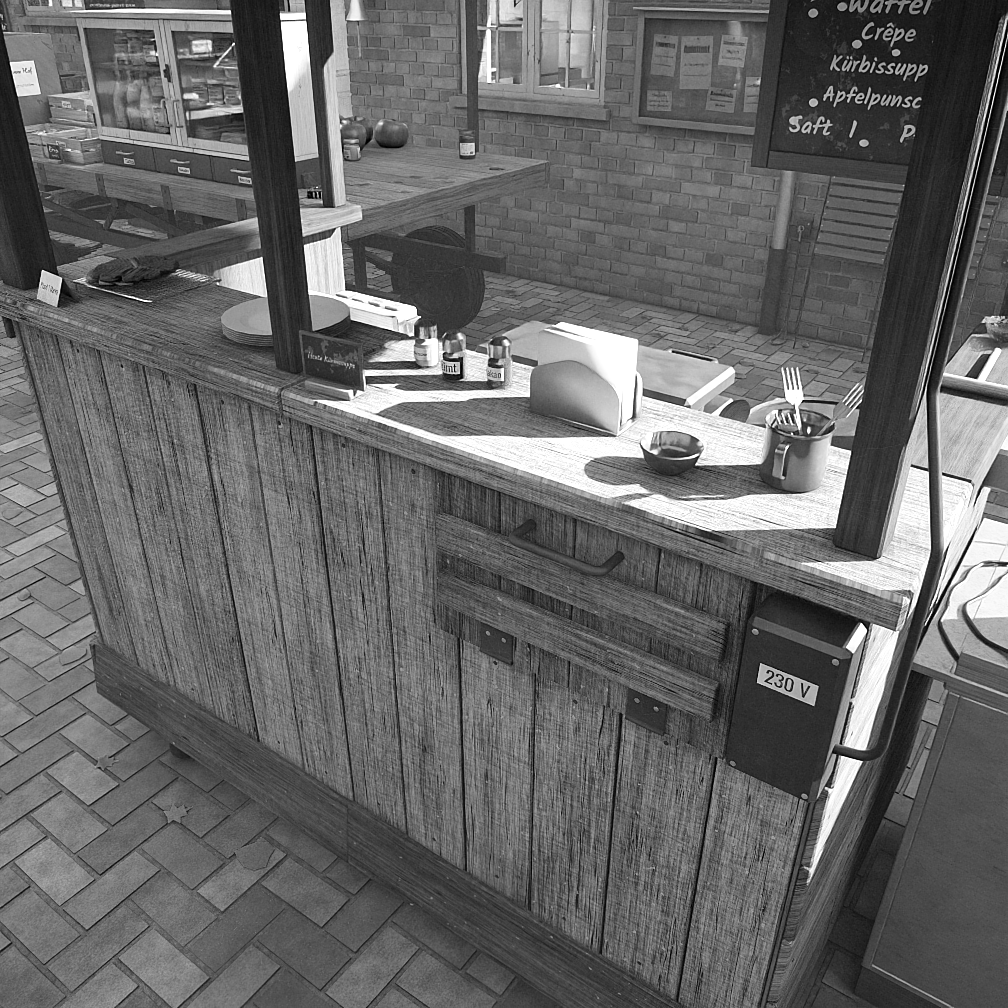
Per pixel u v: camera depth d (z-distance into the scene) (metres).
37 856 2.184
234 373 1.508
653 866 1.460
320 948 1.981
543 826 1.586
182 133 4.140
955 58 0.790
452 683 1.573
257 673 1.976
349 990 1.898
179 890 2.107
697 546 1.092
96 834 2.243
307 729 1.942
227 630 1.972
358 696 1.773
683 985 1.537
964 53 0.784
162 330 1.691
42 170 4.637
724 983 1.472
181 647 2.142
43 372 1.998
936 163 0.832
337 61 8.276
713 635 1.142
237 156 3.992
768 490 1.168
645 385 1.962
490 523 1.323
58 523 3.521
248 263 2.440
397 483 1.445
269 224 1.392
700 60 5.007
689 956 1.496
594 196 5.796
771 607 1.077
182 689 2.233
